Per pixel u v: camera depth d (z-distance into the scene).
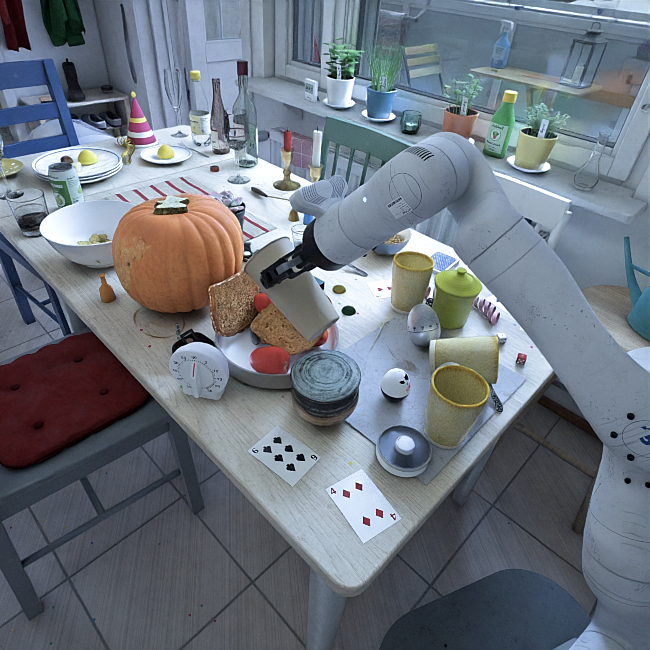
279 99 1.928
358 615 1.193
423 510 0.629
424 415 0.754
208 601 1.196
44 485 0.966
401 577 1.271
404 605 1.218
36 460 0.953
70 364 1.154
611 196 1.296
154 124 3.015
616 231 1.368
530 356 0.887
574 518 1.438
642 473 0.501
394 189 0.456
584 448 1.648
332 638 0.947
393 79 1.624
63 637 1.116
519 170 1.409
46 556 1.256
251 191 1.382
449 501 1.456
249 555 1.292
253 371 0.756
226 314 0.824
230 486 1.449
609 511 0.517
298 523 0.604
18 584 1.050
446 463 0.686
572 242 1.469
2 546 0.964
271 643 1.133
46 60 1.616
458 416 0.643
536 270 0.434
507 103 1.395
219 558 1.280
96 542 1.293
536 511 1.449
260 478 0.651
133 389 1.098
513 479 1.535
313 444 0.700
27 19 2.725
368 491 0.644
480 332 0.933
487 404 0.781
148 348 0.838
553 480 1.539
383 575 1.273
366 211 0.514
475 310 0.990
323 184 0.595
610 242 1.392
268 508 0.617
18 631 1.120
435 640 0.898
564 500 1.484
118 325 0.881
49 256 1.048
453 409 0.637
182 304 0.845
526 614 0.944
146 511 1.370
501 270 0.444
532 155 1.350
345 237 0.558
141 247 0.774
